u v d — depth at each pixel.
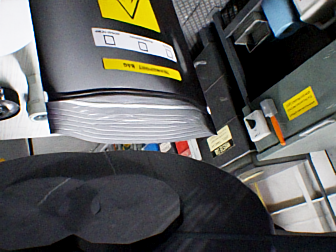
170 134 0.277
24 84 0.537
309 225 2.196
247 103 1.716
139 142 0.255
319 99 1.386
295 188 2.272
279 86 1.560
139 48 0.251
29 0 0.227
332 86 1.332
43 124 0.691
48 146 3.268
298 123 1.483
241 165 1.872
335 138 1.676
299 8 1.527
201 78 2.130
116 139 0.243
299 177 2.154
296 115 1.489
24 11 0.373
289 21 1.587
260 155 1.686
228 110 1.927
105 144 3.436
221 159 2.013
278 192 2.403
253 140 1.674
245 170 1.832
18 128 0.678
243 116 1.885
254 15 1.747
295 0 1.543
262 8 1.763
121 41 0.243
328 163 2.047
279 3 1.625
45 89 0.205
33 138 2.996
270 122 1.622
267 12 1.670
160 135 0.272
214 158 2.071
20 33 0.403
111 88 0.218
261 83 2.074
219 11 1.972
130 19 0.260
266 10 1.675
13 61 0.476
